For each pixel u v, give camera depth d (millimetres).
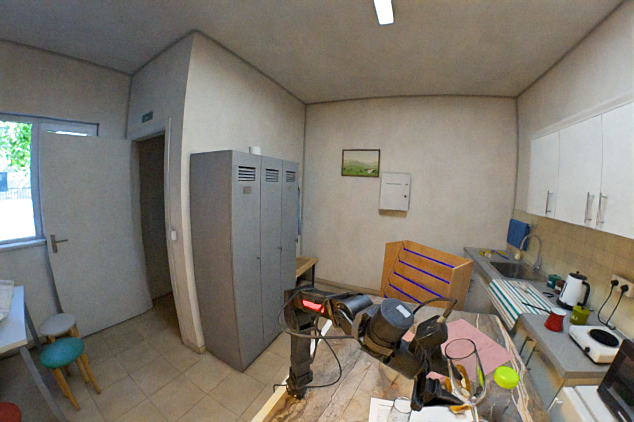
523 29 947
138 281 1953
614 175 546
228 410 1105
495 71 1552
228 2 1069
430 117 2409
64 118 1298
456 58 1519
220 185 1336
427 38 1342
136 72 1774
